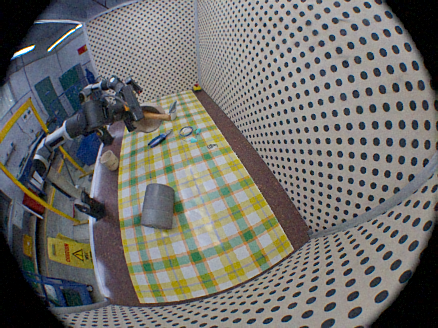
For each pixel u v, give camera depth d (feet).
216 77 2.643
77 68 6.286
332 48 0.479
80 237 2.525
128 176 1.864
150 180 1.836
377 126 0.401
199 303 0.765
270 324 0.232
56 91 5.206
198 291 0.924
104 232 1.232
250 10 0.894
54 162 4.782
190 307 0.691
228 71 2.081
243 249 1.259
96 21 0.940
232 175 1.905
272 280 0.787
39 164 0.383
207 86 3.403
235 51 1.625
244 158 2.105
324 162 0.986
